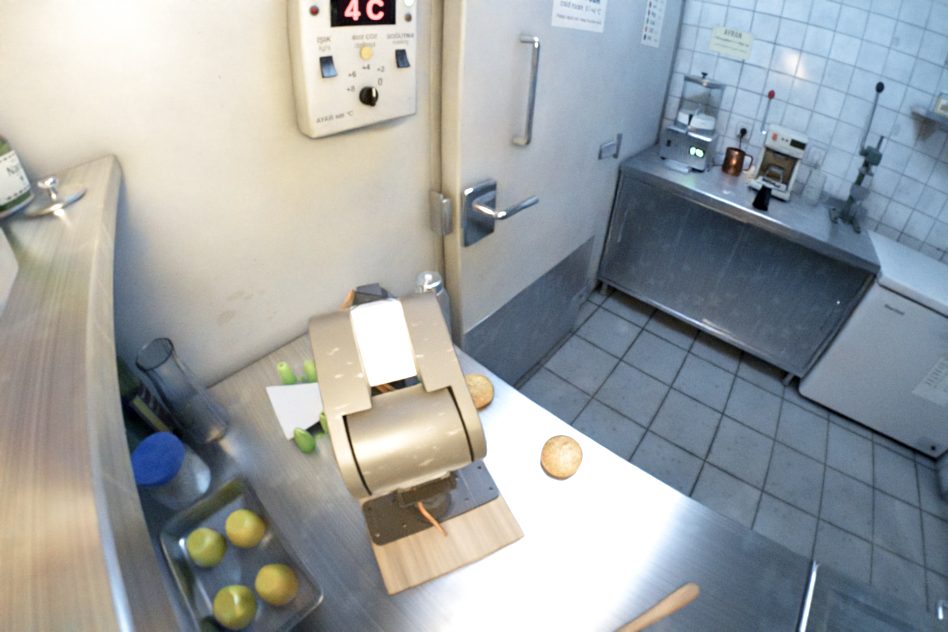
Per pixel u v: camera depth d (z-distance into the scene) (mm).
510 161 977
